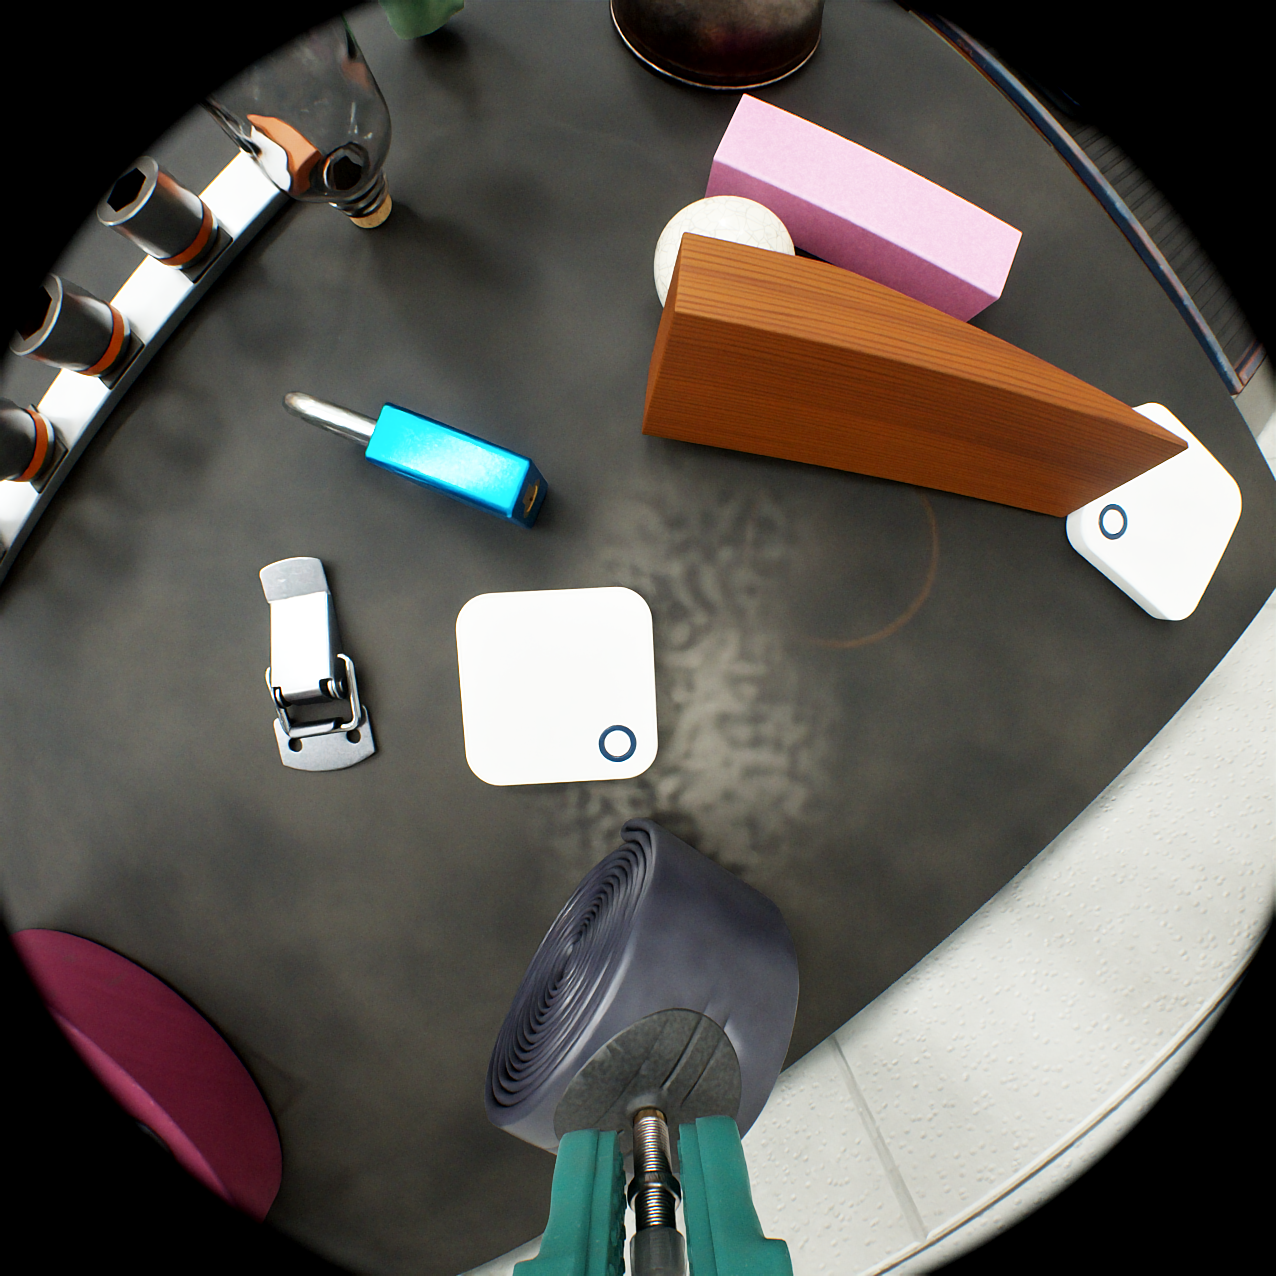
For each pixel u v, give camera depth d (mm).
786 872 209
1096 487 176
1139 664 206
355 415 154
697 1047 128
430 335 189
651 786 205
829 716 204
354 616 197
